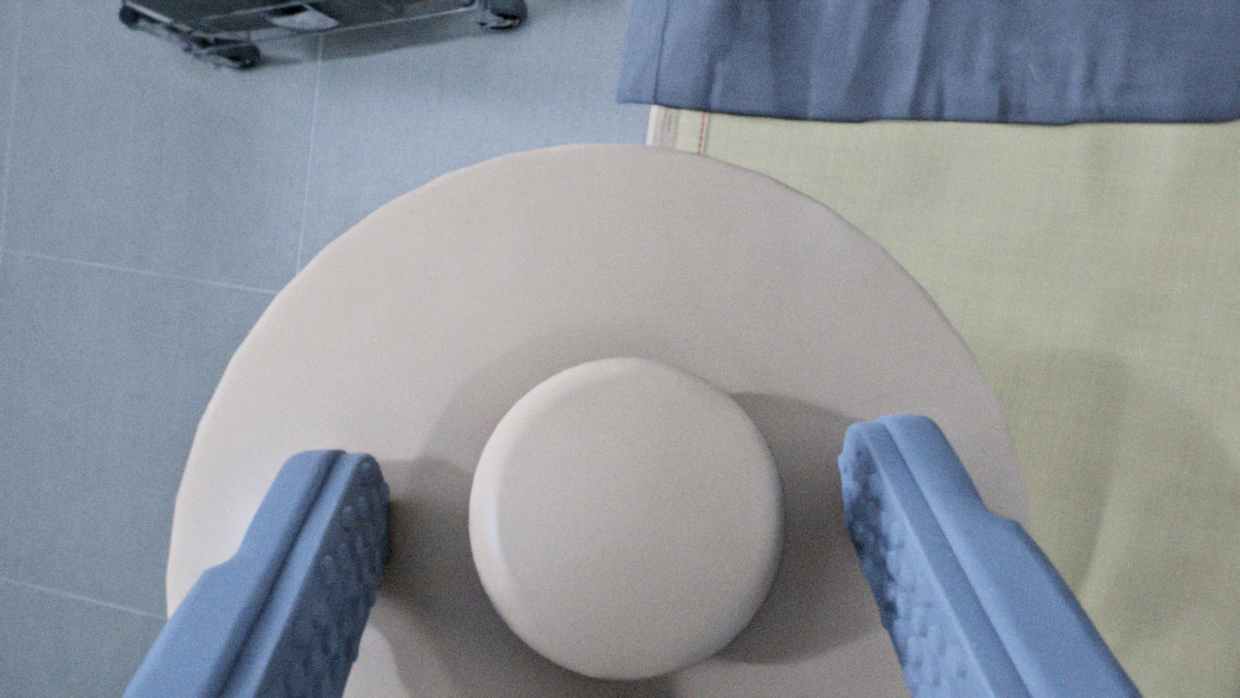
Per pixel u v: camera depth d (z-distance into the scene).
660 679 0.110
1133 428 0.295
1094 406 0.297
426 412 0.119
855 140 0.312
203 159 1.425
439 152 1.328
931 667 0.082
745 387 0.123
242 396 0.124
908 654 0.091
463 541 0.114
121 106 1.457
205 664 0.076
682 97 0.323
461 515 0.115
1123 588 0.298
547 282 0.127
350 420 0.120
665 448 0.095
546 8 1.279
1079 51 0.291
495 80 1.302
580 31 1.268
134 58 1.448
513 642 0.111
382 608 0.112
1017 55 0.296
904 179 0.309
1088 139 0.295
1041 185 0.298
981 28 0.299
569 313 0.125
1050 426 0.301
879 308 0.133
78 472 1.507
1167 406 0.292
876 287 0.134
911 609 0.089
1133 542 0.296
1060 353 0.299
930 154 0.306
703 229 0.133
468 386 0.120
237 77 1.404
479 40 1.305
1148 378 0.293
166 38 1.242
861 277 0.134
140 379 1.470
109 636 1.505
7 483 1.542
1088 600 0.300
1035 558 0.082
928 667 0.082
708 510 0.093
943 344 0.133
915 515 0.089
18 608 1.547
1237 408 0.287
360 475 0.104
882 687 0.115
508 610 0.091
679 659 0.090
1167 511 0.293
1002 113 0.298
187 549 0.118
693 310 0.126
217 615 0.081
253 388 0.124
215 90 1.415
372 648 0.111
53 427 1.515
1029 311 0.301
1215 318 0.288
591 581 0.090
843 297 0.132
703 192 0.137
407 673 0.110
